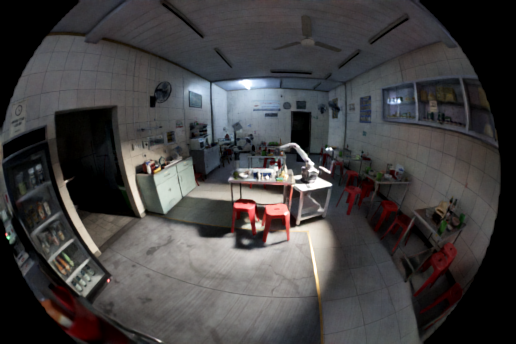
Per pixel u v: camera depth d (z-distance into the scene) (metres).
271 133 7.130
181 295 1.080
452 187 0.760
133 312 0.706
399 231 1.608
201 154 4.007
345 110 4.461
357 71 2.860
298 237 1.957
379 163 2.862
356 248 1.566
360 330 0.503
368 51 1.647
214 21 1.361
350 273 1.219
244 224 2.311
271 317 0.890
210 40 1.965
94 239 1.532
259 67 3.648
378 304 0.696
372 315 0.606
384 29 0.762
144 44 1.518
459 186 0.614
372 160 3.176
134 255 1.485
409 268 0.909
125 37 1.070
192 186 3.457
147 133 2.446
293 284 1.240
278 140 7.195
